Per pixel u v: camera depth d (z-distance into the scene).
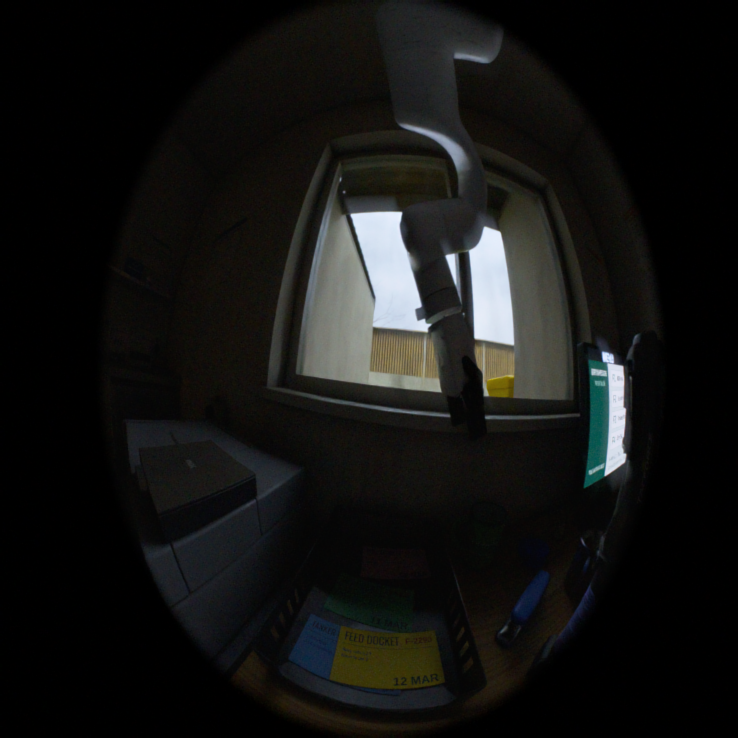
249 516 0.167
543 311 1.133
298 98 0.537
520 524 0.330
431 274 0.282
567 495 0.321
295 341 0.608
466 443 0.412
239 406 0.511
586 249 0.377
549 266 0.974
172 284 0.689
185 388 0.595
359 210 2.239
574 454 0.336
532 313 1.315
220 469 0.161
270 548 0.197
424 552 0.314
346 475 0.443
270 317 0.521
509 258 1.691
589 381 0.199
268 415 0.489
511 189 0.606
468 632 0.092
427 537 0.347
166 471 0.080
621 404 0.140
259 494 0.202
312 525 0.401
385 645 0.115
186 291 0.695
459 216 0.206
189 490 0.091
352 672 0.071
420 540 0.348
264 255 0.559
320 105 0.633
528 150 0.467
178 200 0.486
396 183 2.074
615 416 0.148
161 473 0.070
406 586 0.228
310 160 0.598
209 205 0.805
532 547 0.210
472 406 0.242
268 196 0.611
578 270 0.395
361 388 0.561
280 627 0.093
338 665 0.077
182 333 0.652
